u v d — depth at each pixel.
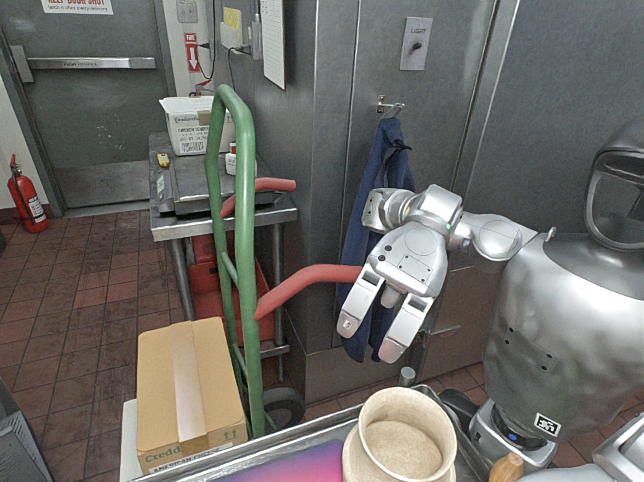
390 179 1.044
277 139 1.285
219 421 0.721
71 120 2.539
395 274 0.410
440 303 1.414
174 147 1.466
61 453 1.352
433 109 1.052
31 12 2.195
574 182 1.333
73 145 2.618
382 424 0.449
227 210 0.820
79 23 2.298
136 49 2.469
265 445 0.502
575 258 0.495
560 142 1.202
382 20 0.877
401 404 0.410
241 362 0.978
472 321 1.557
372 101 0.972
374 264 0.418
